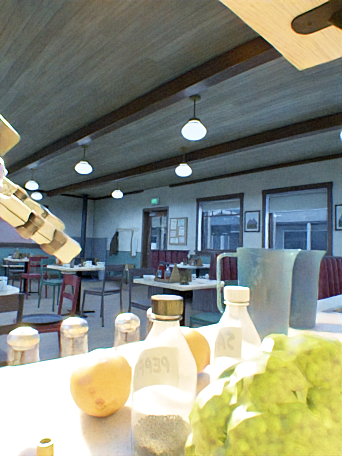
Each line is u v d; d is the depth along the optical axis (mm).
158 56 2701
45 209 293
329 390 175
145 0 2032
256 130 4312
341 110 3563
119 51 2639
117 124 3848
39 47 2563
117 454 284
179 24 2277
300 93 3239
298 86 3098
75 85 3238
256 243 6192
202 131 3306
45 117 4089
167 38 2450
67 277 2834
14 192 272
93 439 307
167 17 2203
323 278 4081
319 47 414
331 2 327
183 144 4980
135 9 2123
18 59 2733
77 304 4914
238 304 386
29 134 4747
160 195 8447
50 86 3261
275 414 170
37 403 373
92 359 359
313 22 360
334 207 5178
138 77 3056
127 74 3007
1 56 2670
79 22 2258
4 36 2389
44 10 2111
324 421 159
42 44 2522
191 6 2080
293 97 3336
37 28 2309
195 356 464
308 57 441
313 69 2771
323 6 333
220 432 184
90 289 4504
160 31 2366
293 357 195
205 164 6111
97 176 7512
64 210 10241
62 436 307
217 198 6974
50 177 7815
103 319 4242
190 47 2559
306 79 2954
